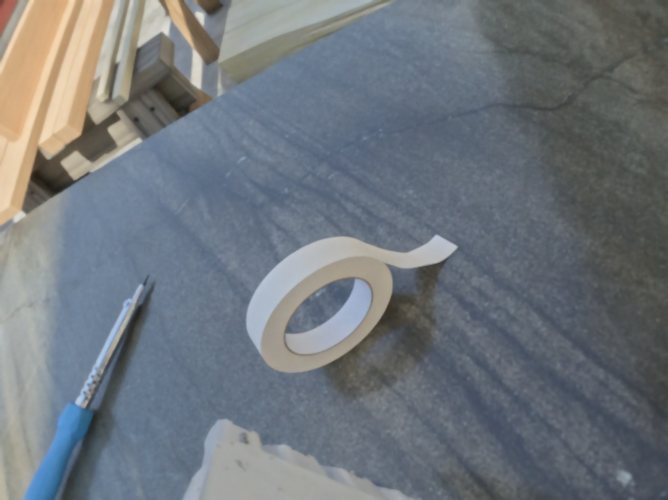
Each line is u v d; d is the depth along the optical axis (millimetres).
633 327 259
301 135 449
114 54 885
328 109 447
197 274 434
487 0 417
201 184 486
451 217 342
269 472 93
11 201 799
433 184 361
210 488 78
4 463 455
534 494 247
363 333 329
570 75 346
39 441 442
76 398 442
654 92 309
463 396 287
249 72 1115
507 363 284
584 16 362
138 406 401
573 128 327
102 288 492
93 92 872
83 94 857
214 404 366
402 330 323
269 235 414
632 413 242
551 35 369
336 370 333
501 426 270
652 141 297
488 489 259
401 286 337
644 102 310
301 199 414
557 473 247
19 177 831
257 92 510
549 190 317
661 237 271
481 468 265
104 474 387
